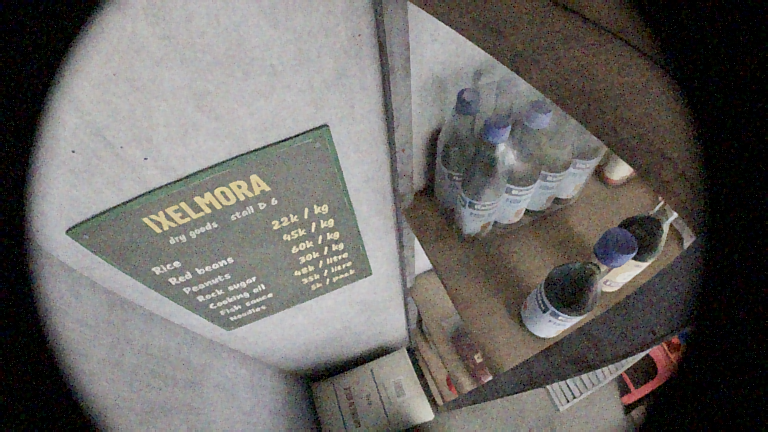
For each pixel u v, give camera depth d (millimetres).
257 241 562
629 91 125
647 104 118
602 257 263
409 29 369
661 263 462
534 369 275
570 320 344
